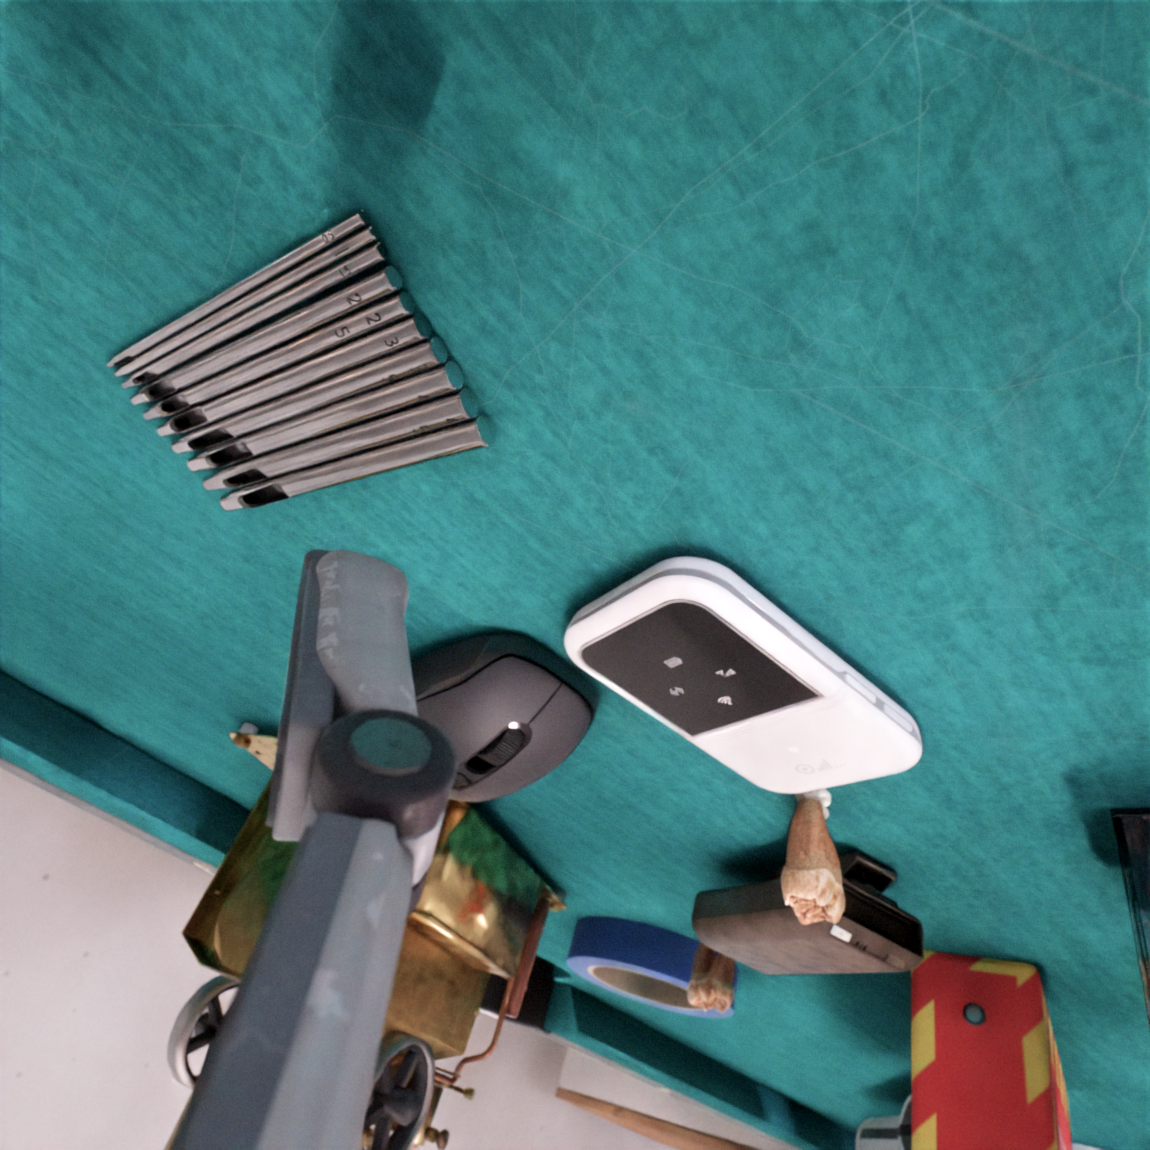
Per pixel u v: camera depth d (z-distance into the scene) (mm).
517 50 105
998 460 132
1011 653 169
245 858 342
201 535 240
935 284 113
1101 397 118
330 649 71
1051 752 193
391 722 62
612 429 155
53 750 435
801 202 110
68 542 275
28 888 1226
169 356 174
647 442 154
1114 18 83
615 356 141
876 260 113
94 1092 1201
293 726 61
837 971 282
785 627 175
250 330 164
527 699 222
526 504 181
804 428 140
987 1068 291
